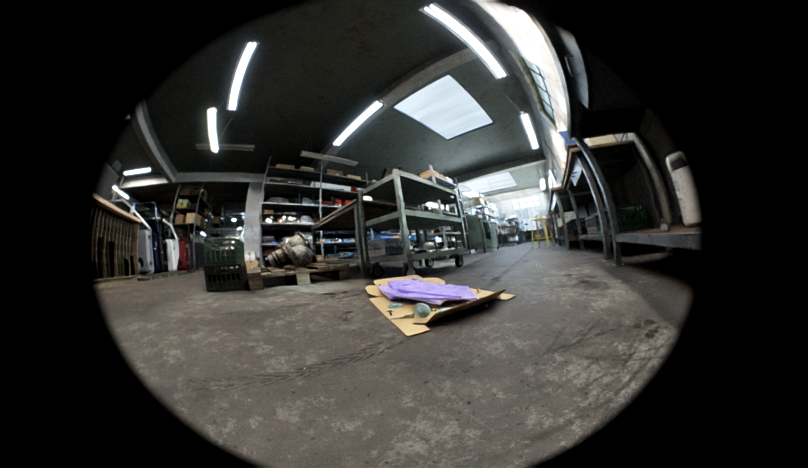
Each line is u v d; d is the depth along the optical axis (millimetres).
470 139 3742
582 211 2072
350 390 152
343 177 4654
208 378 74
